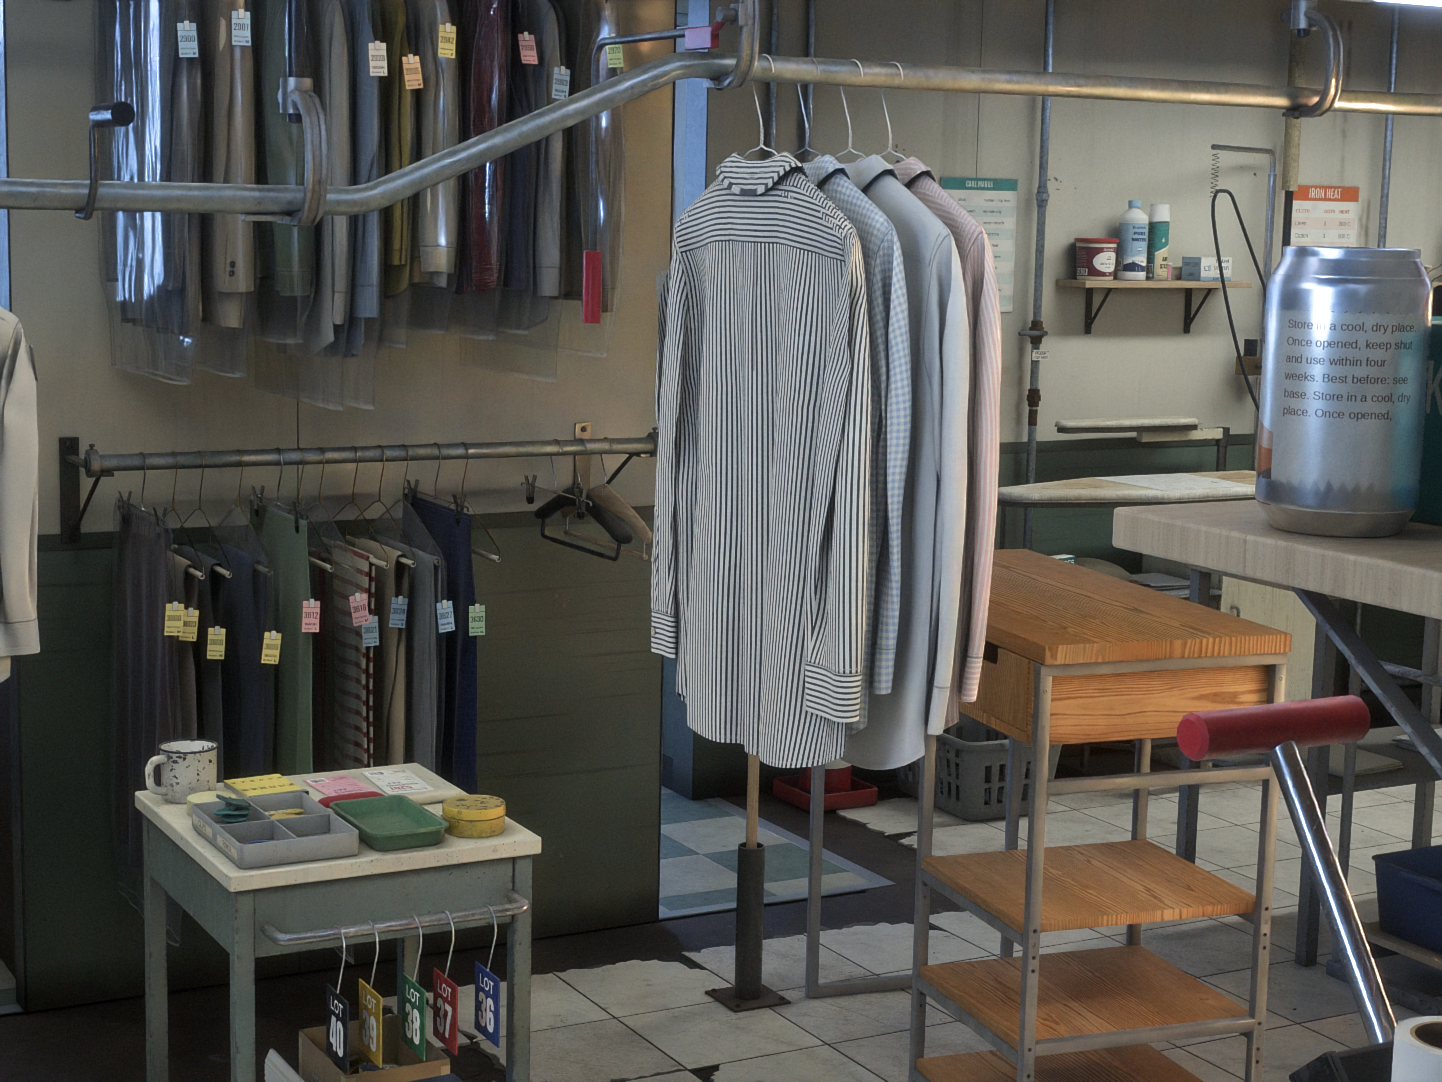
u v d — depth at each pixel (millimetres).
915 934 4546
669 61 2886
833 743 2915
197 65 4226
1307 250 928
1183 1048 4844
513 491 5270
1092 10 7055
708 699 3144
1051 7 6906
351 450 4728
